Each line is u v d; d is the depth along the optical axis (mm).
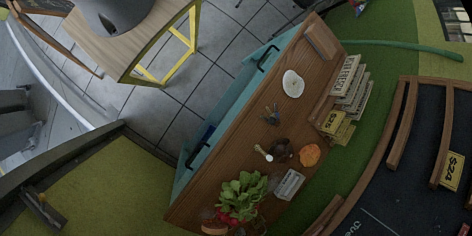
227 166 413
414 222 107
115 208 464
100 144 709
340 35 775
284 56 384
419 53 221
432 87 159
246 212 348
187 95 1120
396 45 288
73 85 893
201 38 1053
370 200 251
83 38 303
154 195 708
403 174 197
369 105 414
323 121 433
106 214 407
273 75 388
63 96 881
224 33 1077
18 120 503
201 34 1047
